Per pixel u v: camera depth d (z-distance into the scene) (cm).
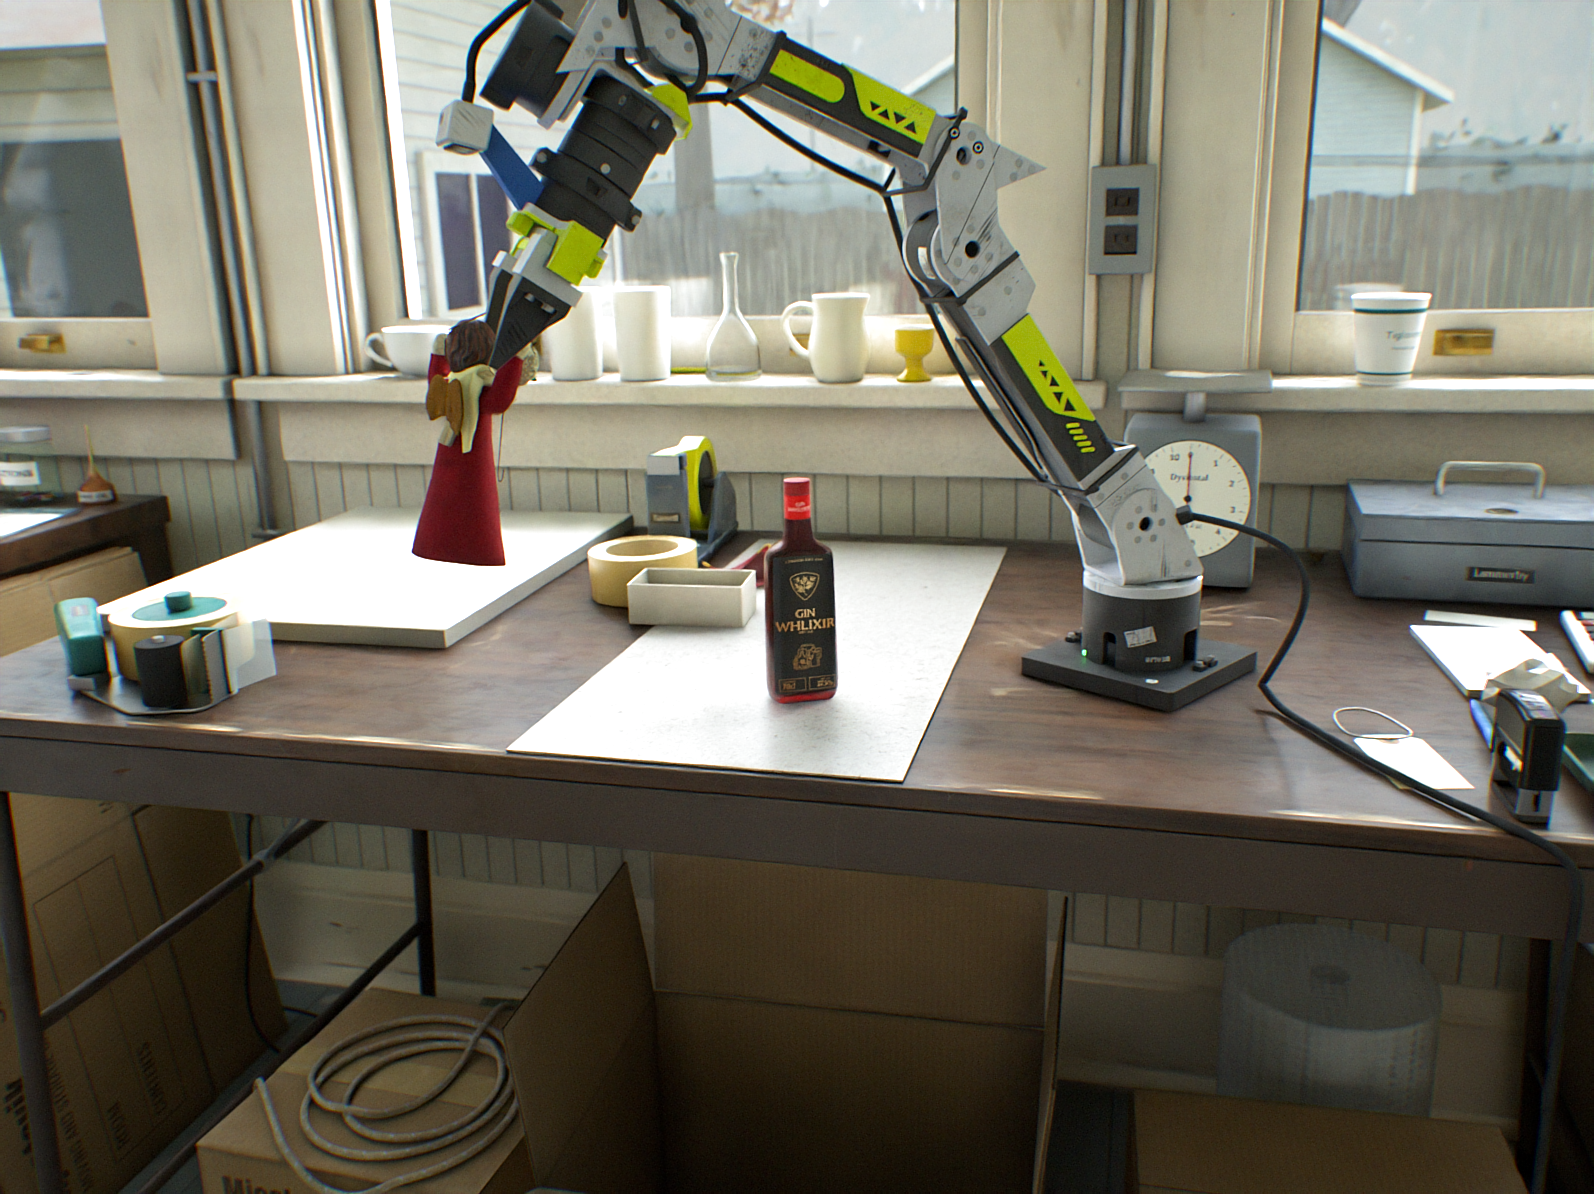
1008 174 96.5
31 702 113.5
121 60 177.1
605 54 92.0
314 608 132.4
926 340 158.8
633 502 178.0
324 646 126.5
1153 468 139.4
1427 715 102.9
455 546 92.3
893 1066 141.7
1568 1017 152.0
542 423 176.3
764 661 118.3
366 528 166.6
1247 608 131.0
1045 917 135.0
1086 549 113.2
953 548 156.0
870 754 97.4
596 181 87.7
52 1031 158.1
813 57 90.0
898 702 107.6
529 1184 135.5
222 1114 152.0
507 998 184.0
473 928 200.4
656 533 149.4
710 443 162.5
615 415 173.5
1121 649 109.5
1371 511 131.8
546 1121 118.6
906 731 101.5
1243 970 149.5
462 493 92.2
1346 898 86.6
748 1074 145.9
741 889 141.6
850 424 166.2
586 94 88.2
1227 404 150.1
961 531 168.1
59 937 160.2
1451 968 167.6
